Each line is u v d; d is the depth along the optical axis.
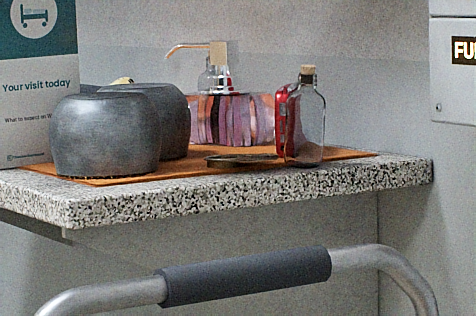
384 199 1.518
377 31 1.503
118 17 2.018
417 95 1.454
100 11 2.066
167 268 1.126
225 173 1.362
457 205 1.415
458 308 1.426
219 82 1.576
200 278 1.128
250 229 1.440
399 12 1.467
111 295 1.091
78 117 1.317
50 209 1.253
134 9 1.974
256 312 1.765
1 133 1.427
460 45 1.258
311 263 1.186
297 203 1.469
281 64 1.667
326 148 1.519
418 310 1.272
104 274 2.133
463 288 1.417
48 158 1.460
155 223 1.379
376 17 1.502
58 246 2.271
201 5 1.814
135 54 1.983
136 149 1.325
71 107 1.327
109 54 2.053
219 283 1.137
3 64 1.421
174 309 1.950
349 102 1.557
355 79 1.544
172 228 1.390
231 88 1.573
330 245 1.497
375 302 1.537
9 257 2.459
